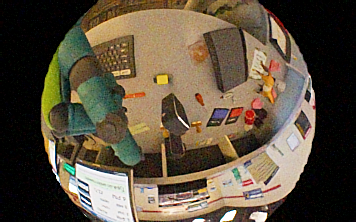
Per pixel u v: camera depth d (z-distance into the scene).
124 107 0.340
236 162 0.442
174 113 0.238
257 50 0.233
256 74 0.322
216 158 0.656
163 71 0.283
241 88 0.374
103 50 0.168
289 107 0.355
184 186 0.387
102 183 0.184
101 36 0.140
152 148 0.613
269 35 0.153
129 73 0.240
